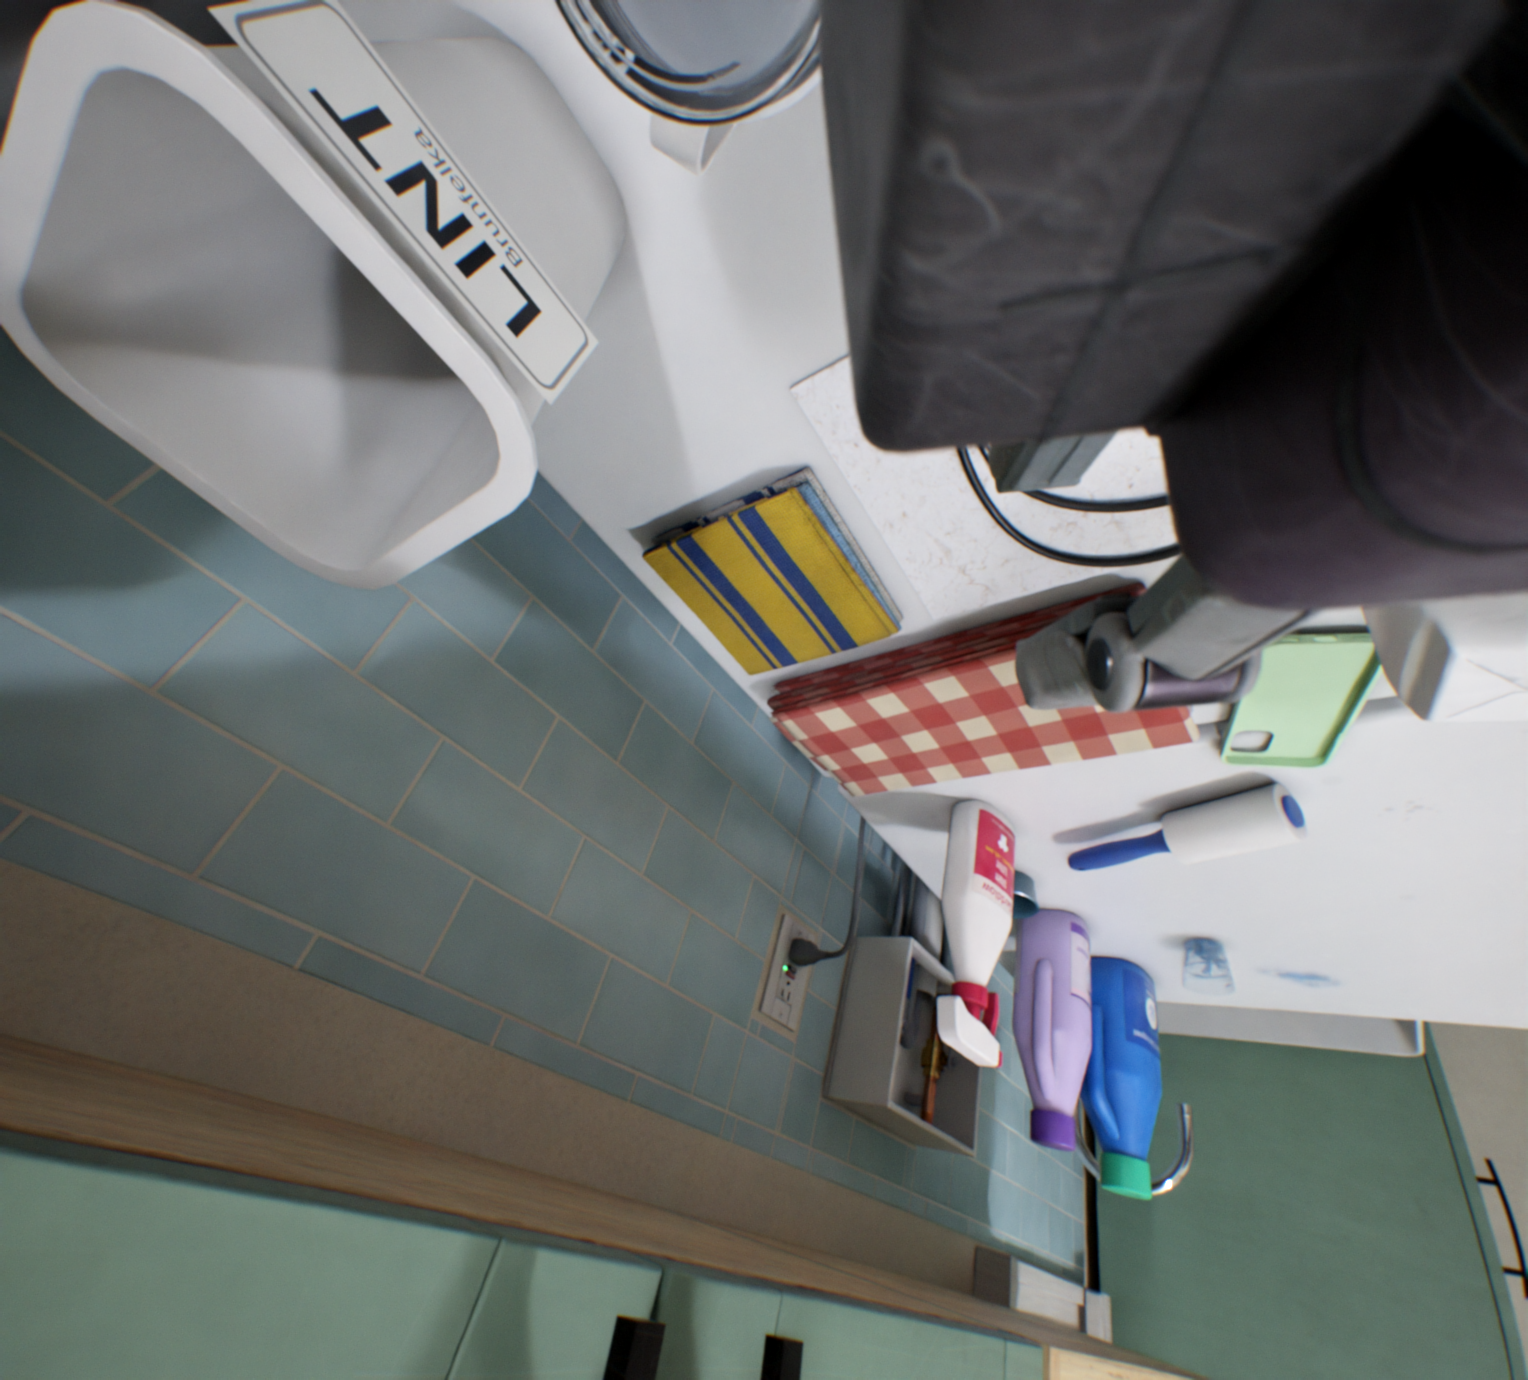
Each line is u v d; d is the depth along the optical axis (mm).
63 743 364
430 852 504
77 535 382
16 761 350
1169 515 437
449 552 558
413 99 257
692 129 266
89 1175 121
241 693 428
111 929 366
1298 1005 971
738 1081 715
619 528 570
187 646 411
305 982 429
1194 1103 1476
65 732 365
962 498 465
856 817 998
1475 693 286
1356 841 653
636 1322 169
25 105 206
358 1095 442
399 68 259
